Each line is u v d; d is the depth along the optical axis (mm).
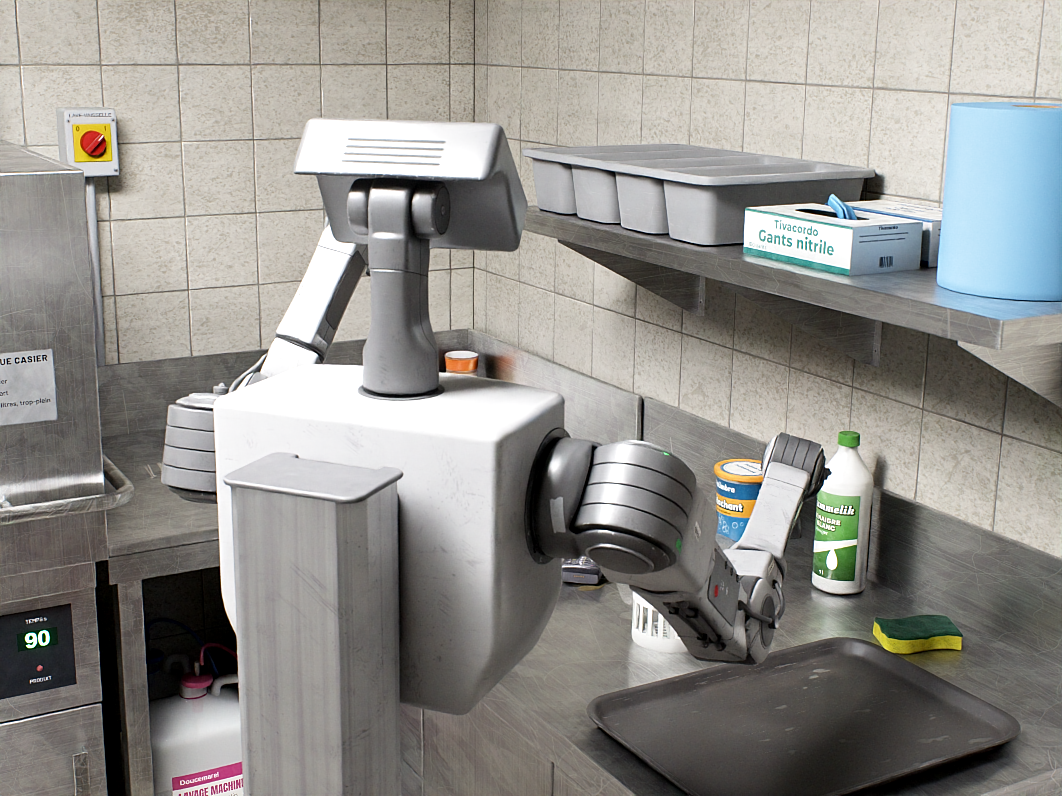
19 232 2120
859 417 2267
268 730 1246
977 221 1676
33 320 2158
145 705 2442
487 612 1257
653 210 2141
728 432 2549
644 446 1291
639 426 2791
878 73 2145
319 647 1205
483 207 1337
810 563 2336
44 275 2152
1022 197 1639
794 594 2207
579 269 2946
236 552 1225
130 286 2966
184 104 2938
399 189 1284
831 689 1883
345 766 1226
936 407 2120
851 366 2269
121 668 2416
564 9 2884
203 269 3034
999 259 1666
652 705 1831
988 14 1953
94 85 2843
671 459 1285
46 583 2258
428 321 1353
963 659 1986
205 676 2679
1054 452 1941
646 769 1681
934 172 2071
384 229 1289
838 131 2235
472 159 1267
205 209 3008
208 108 2964
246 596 1222
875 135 2166
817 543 2211
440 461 1241
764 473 1814
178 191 2972
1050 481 1952
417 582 1278
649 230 2156
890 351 2190
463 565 1256
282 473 1220
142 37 2868
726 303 2532
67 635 2315
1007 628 2032
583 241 2274
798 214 1917
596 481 1286
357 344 3236
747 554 1637
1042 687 1904
